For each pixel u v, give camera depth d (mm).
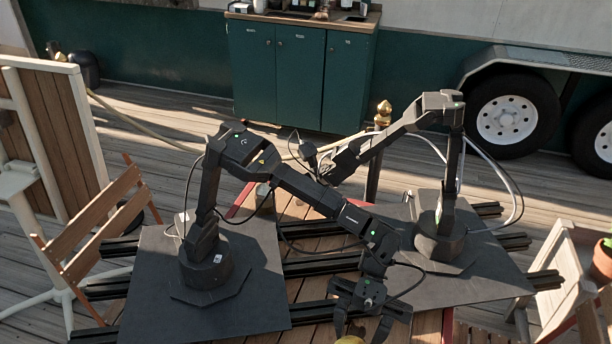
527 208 2418
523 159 2866
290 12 2625
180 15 3188
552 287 1009
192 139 2974
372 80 3030
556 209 2416
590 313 1009
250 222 1134
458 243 994
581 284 1188
